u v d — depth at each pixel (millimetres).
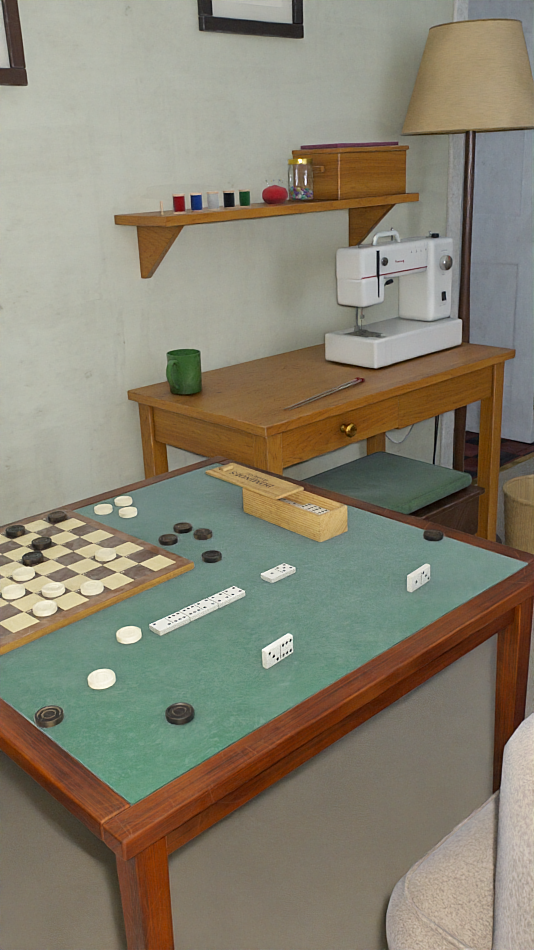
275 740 906
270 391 2102
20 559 1322
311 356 2453
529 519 2600
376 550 1330
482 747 1981
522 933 670
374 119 2598
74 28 1902
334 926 1541
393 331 2338
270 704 966
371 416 2104
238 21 2162
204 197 2234
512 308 3864
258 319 2451
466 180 2603
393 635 1094
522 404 3942
